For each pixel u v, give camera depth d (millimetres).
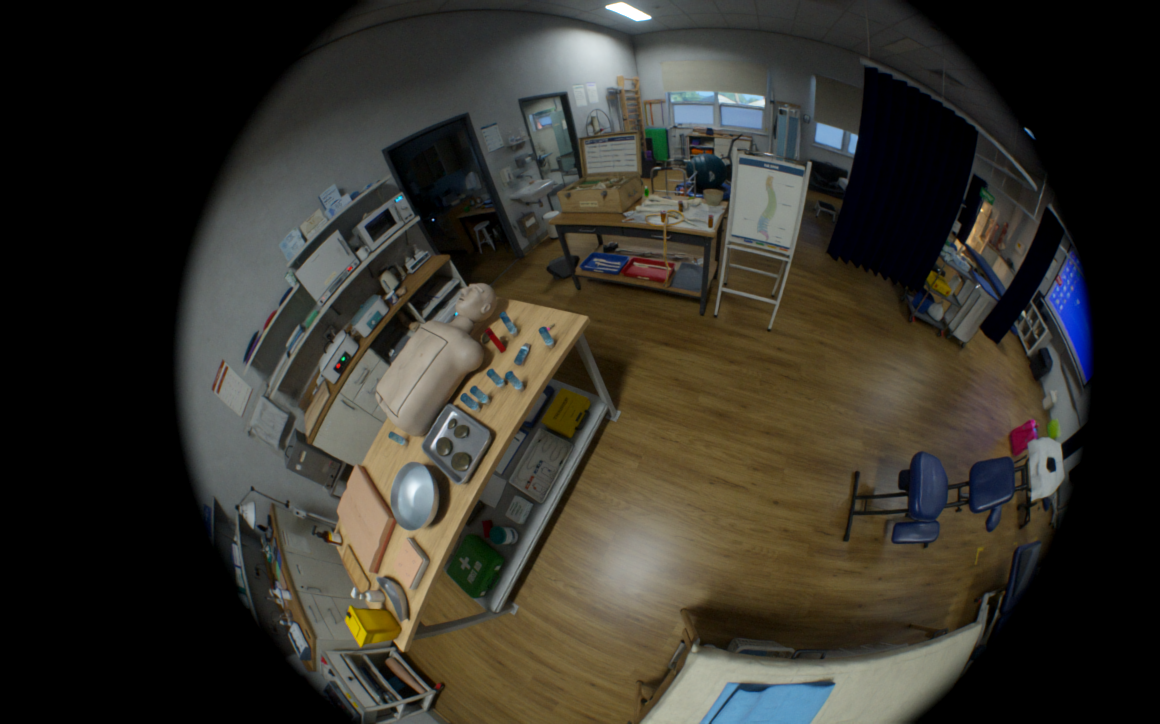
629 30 2292
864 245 1559
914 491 596
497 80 1540
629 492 1437
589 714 517
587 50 2167
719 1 964
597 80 2760
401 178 3265
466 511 626
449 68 997
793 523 1166
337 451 1068
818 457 1361
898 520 938
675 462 1512
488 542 1109
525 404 827
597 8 1270
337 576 670
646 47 2814
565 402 1498
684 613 912
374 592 360
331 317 1207
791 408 1591
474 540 1031
